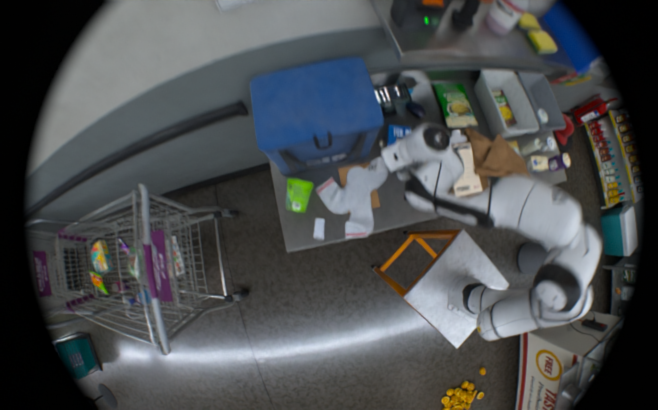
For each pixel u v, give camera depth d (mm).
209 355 1668
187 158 1210
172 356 1658
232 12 446
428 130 510
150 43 427
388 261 1545
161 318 683
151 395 1601
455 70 864
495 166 853
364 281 1734
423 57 462
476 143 893
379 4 464
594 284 1700
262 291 1726
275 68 727
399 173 721
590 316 1117
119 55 405
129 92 559
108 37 331
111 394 1558
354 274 1739
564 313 322
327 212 897
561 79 821
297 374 1660
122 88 526
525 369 1417
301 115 634
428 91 947
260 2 441
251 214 1779
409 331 1694
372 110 635
